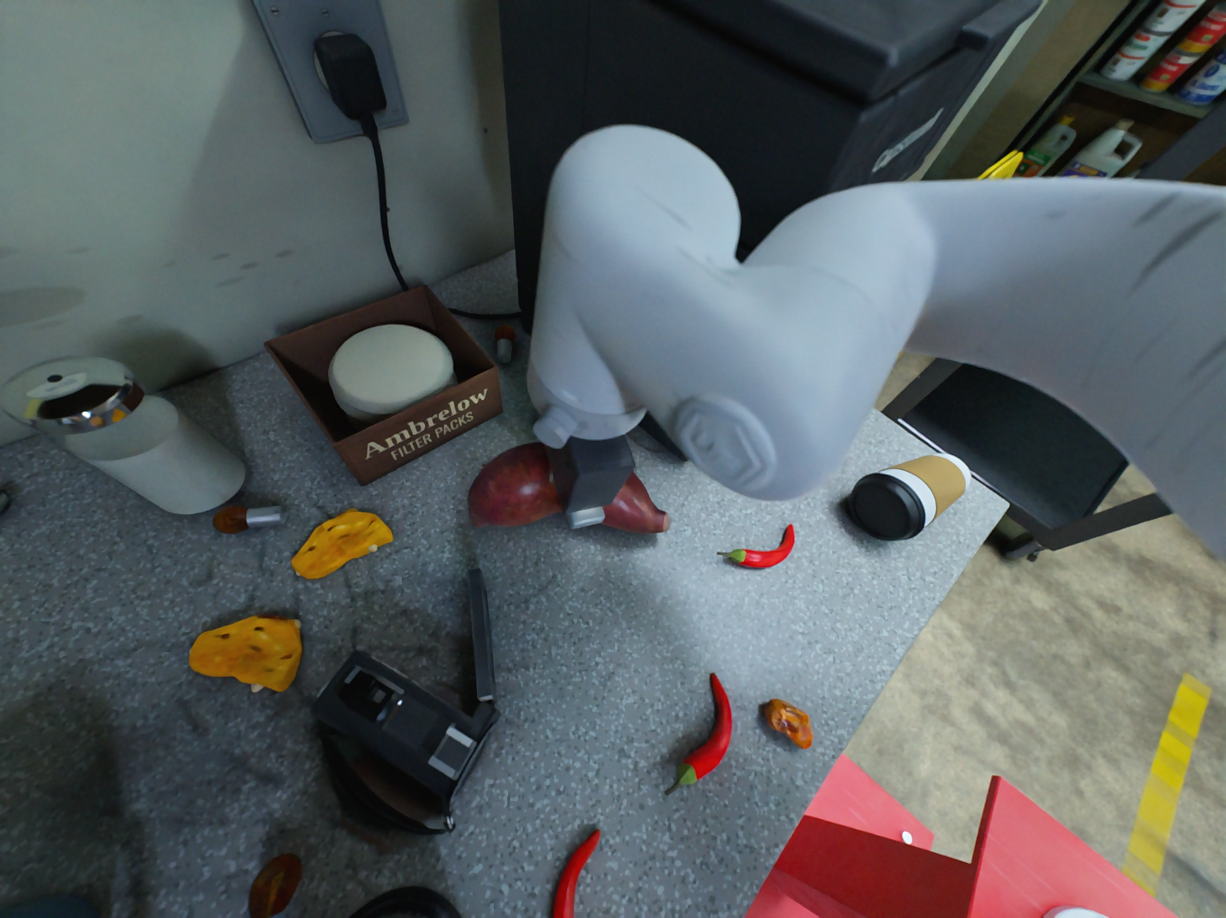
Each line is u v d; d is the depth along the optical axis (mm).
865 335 160
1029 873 515
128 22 323
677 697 376
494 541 424
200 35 342
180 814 316
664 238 162
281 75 377
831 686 395
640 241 161
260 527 408
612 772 347
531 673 373
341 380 419
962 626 1396
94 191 357
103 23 318
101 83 330
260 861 308
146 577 381
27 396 302
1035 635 1410
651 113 286
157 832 312
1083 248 171
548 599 403
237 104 372
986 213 182
